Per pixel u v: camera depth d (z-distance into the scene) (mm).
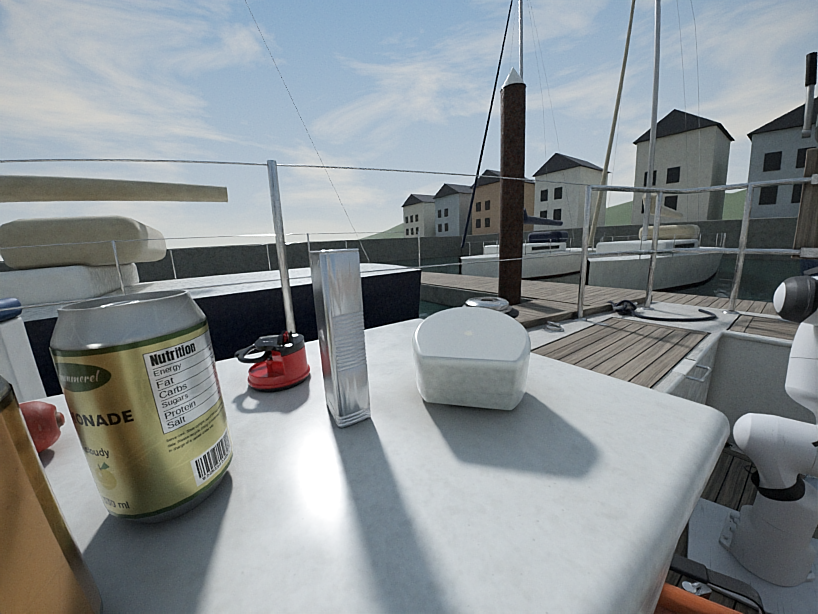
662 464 158
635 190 1278
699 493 149
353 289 200
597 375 272
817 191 1012
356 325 206
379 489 157
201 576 112
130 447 120
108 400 114
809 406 545
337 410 210
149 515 128
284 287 781
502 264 5058
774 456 555
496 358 201
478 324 241
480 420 214
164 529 134
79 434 119
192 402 138
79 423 117
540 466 166
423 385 230
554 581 106
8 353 935
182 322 135
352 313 203
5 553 59
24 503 67
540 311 4371
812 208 1033
